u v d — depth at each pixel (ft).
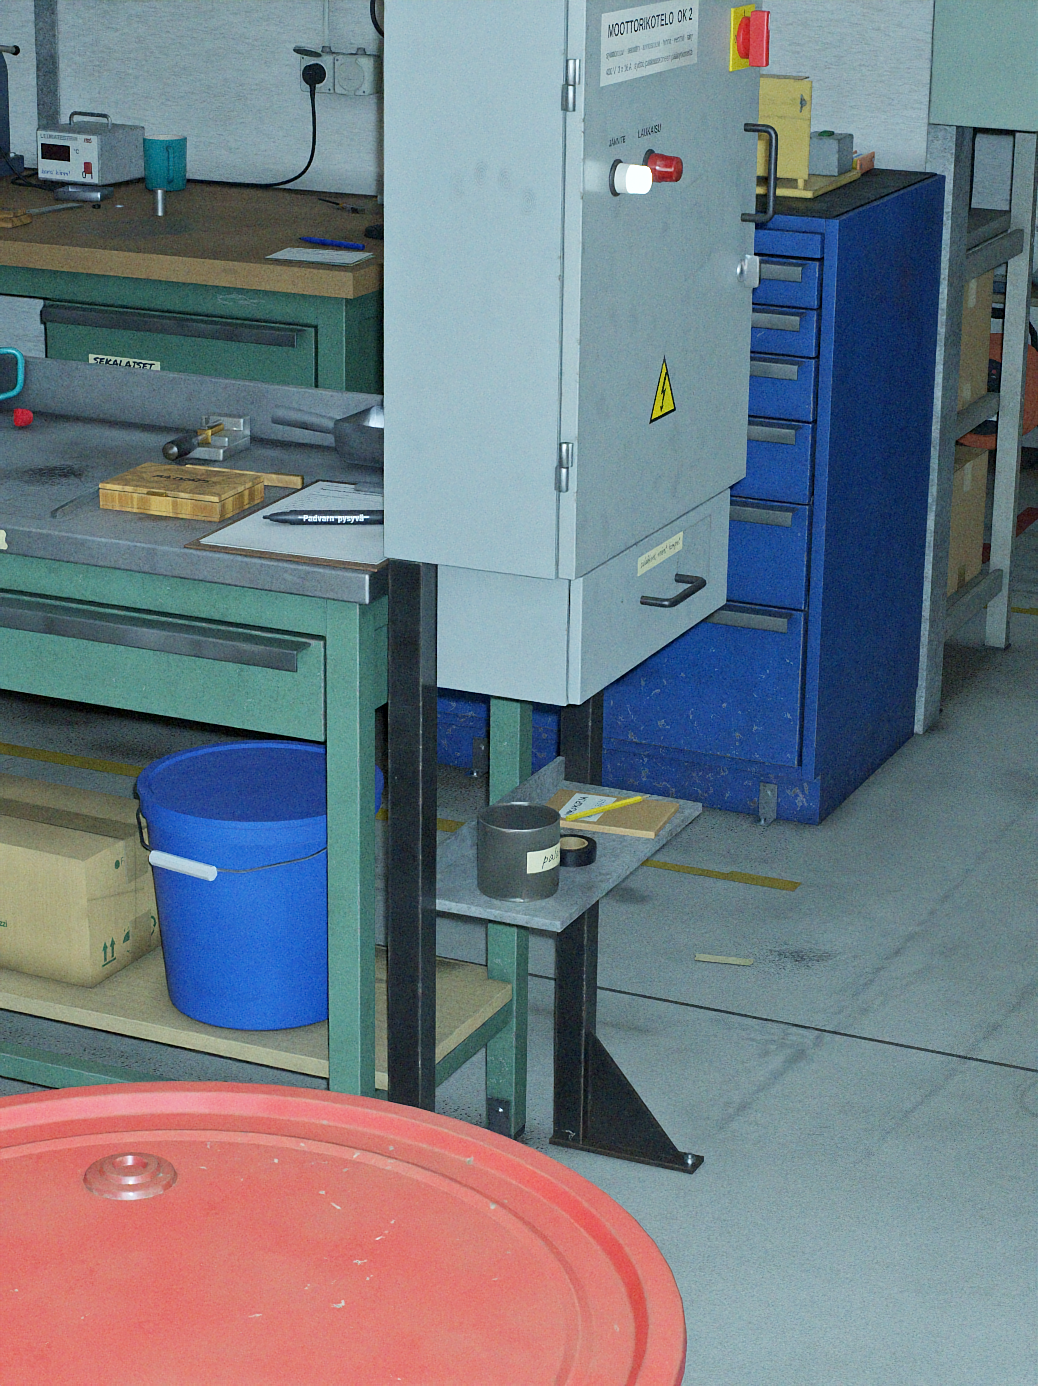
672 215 10.472
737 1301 11.352
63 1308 5.556
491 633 10.434
